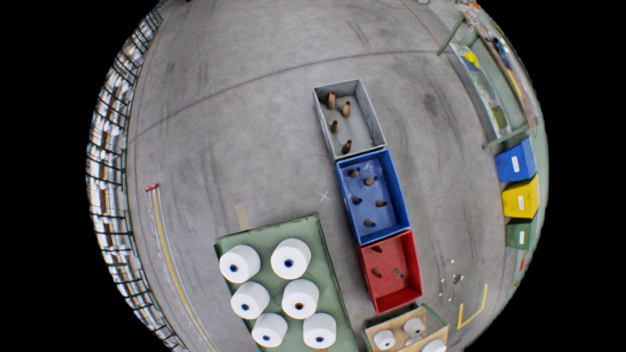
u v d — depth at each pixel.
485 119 1.819
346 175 1.713
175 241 1.627
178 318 1.451
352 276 1.581
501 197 1.658
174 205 1.689
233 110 1.840
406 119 1.807
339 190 1.705
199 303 1.514
